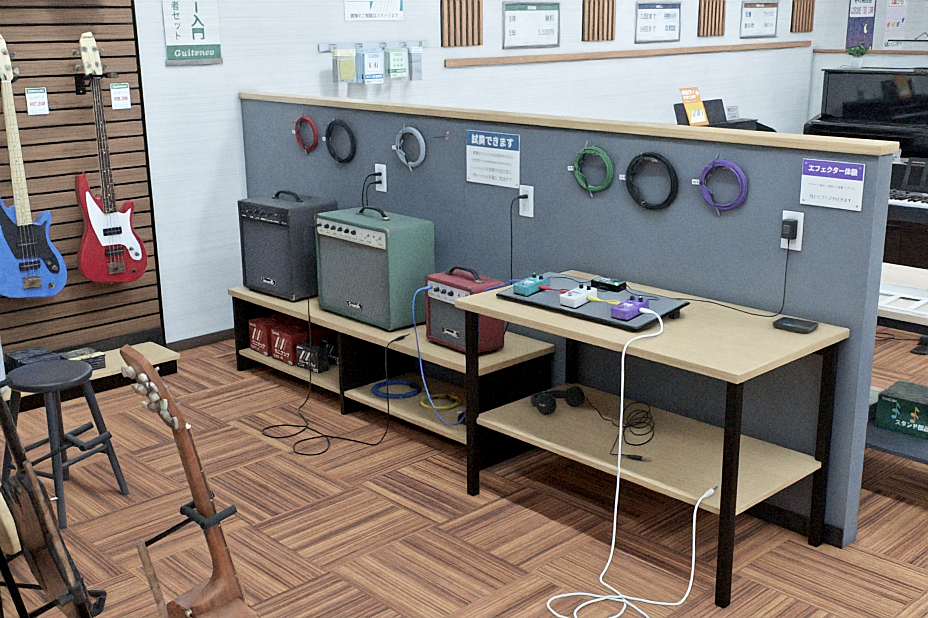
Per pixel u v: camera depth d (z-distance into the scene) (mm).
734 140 3490
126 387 5097
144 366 1757
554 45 7138
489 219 4414
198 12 5339
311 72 5873
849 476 3439
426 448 4344
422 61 6399
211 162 5555
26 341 5050
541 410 3864
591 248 4041
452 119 4459
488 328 4122
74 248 5117
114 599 3250
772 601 3199
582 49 7354
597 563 3427
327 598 3239
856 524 3544
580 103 7445
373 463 4205
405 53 6298
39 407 4843
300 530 3667
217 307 5744
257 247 5052
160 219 5418
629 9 7614
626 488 3961
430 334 4311
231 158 5632
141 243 5158
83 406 4856
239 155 5661
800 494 3583
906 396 3867
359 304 4582
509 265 4380
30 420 4696
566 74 7290
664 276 3817
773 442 3620
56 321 5124
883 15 10165
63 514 3697
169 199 5431
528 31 6955
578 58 7316
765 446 3565
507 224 4343
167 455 4305
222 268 5720
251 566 3432
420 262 4474
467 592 3264
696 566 3403
